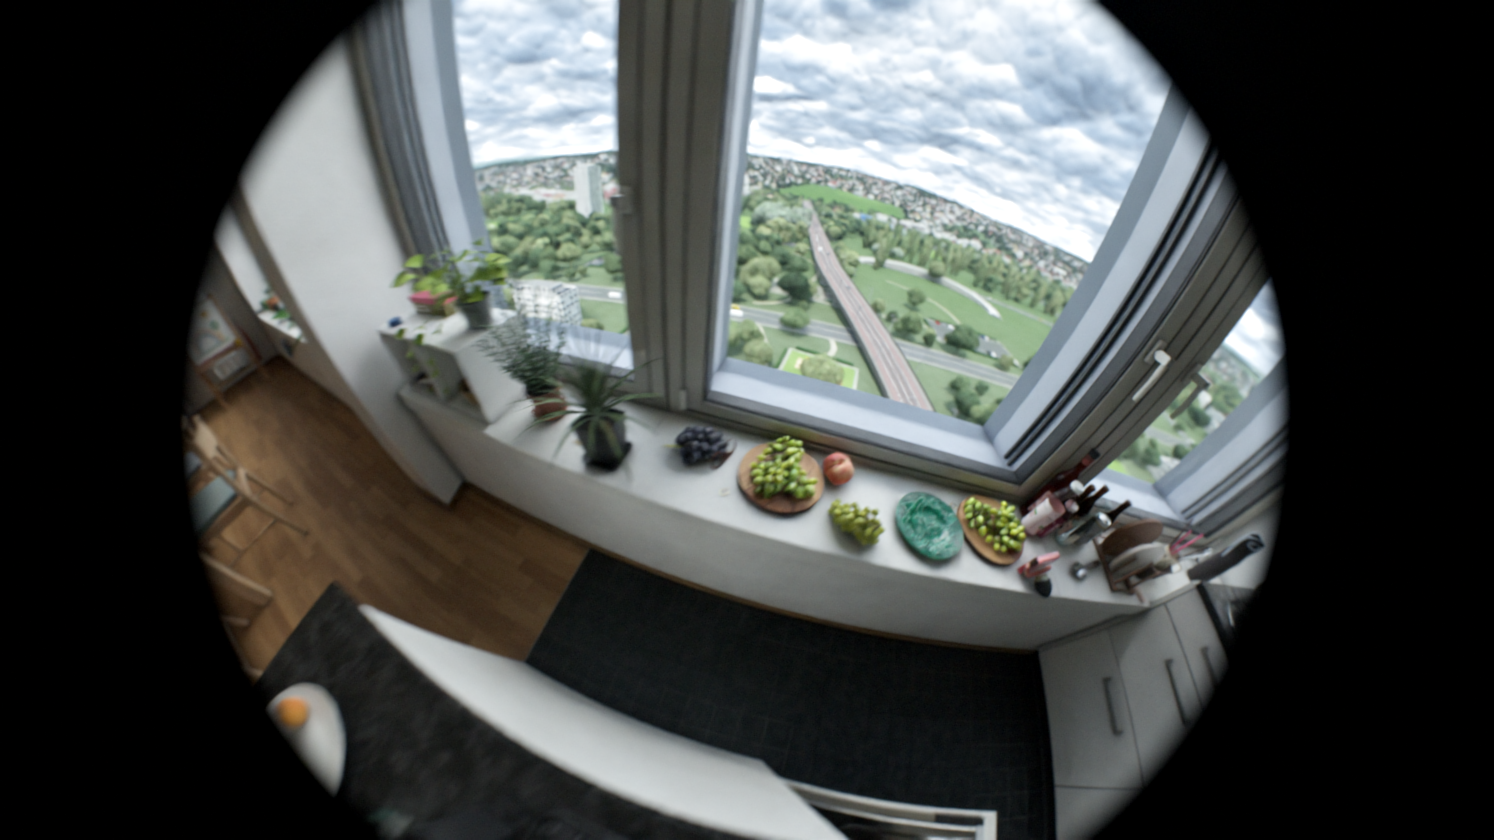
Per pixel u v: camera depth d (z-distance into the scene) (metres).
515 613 1.054
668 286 0.759
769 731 0.869
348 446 1.455
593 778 0.289
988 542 0.738
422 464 1.140
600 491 0.865
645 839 0.206
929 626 0.996
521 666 0.832
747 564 0.958
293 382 1.805
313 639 0.247
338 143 0.478
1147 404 0.522
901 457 0.910
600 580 1.230
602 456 0.825
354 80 0.421
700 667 1.026
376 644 0.286
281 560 0.830
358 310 0.747
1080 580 0.664
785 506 0.808
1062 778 0.535
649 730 0.761
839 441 0.939
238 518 0.845
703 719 0.886
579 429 0.760
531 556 1.249
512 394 0.985
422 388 0.995
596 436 0.755
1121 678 0.554
